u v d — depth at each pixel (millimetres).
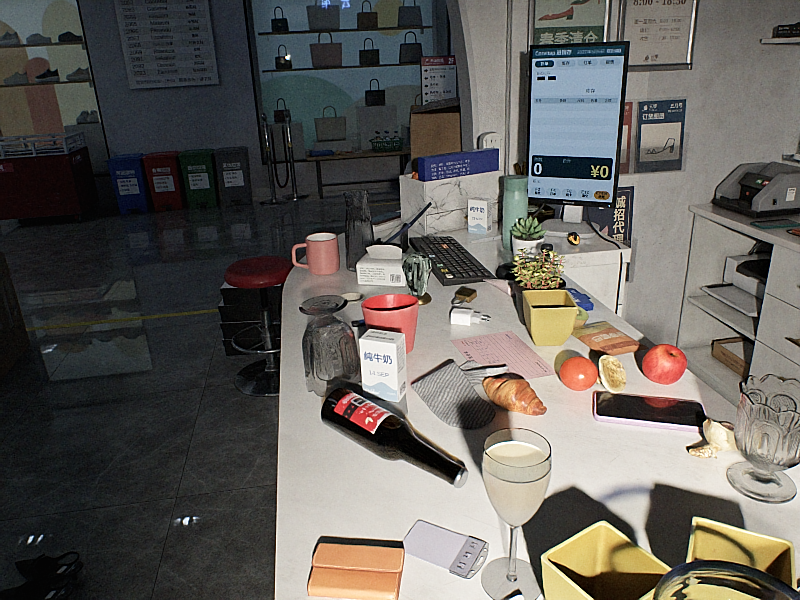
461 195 1903
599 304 1332
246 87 6523
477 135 2380
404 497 776
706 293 2755
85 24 6060
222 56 6376
